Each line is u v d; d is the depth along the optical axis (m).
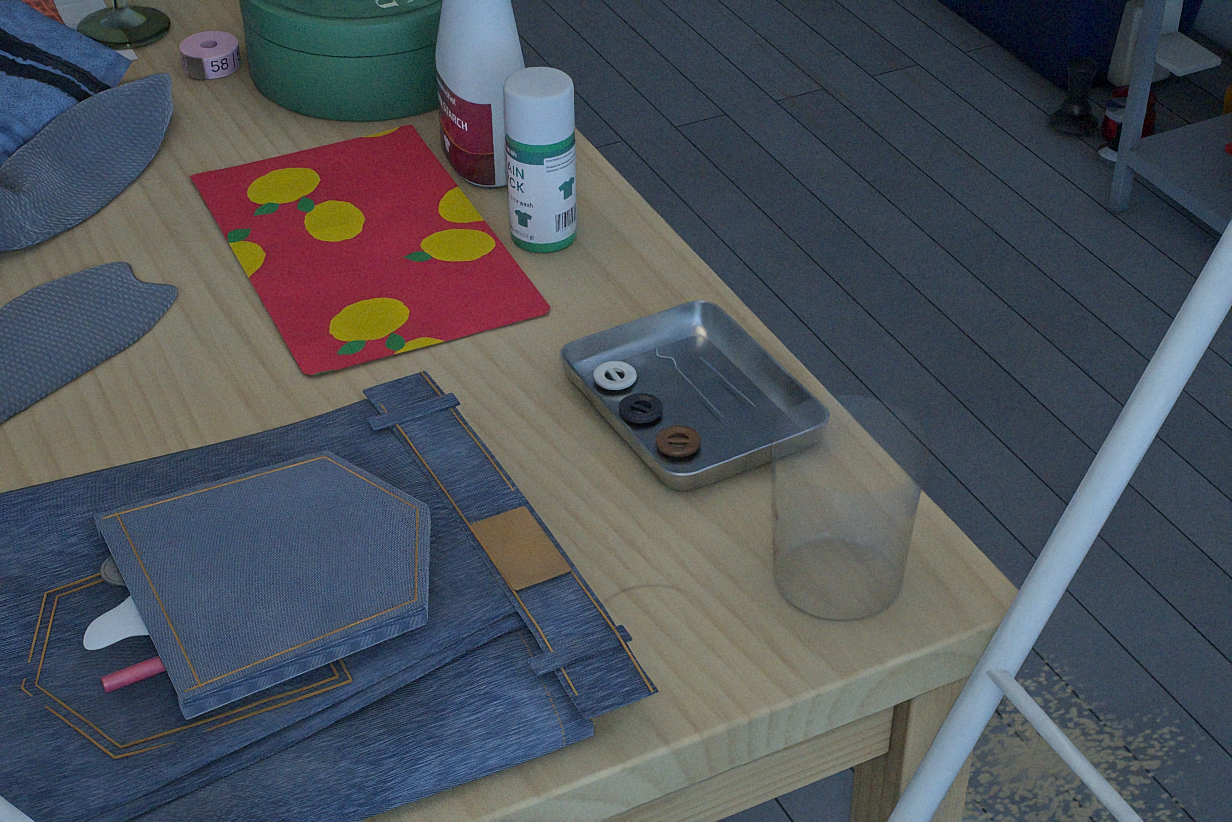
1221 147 2.625
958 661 0.924
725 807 0.951
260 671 0.841
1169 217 2.673
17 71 1.254
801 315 2.496
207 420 1.044
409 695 0.863
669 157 2.803
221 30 1.395
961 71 3.000
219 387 1.067
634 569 0.951
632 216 1.200
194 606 0.872
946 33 3.098
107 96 1.253
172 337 1.103
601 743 0.863
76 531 0.939
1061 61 2.918
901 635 0.915
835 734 0.958
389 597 0.876
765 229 2.654
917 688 0.922
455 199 1.211
